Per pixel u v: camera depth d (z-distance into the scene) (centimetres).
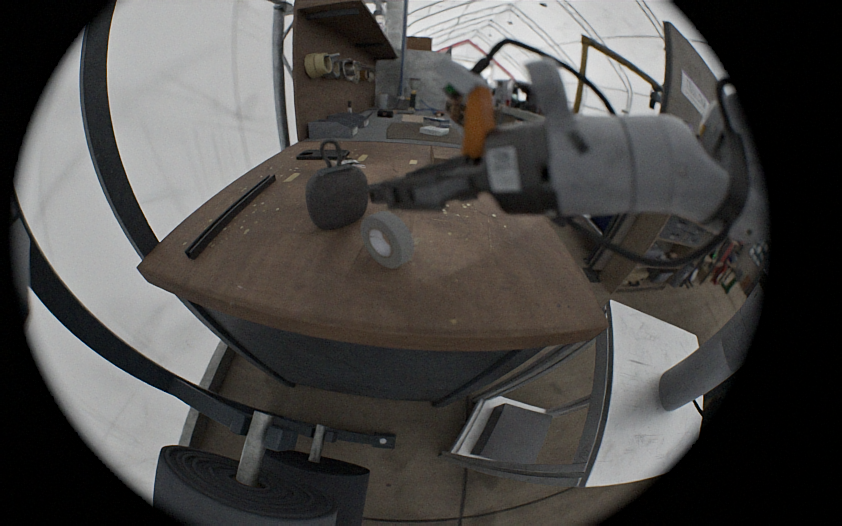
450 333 21.5
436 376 45.2
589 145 8.8
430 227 36.7
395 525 27.1
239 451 48.5
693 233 73.5
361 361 41.3
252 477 12.8
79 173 19.5
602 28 302.4
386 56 173.4
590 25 340.0
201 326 75.9
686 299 99.9
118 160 17.9
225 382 76.2
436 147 67.6
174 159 57.6
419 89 214.7
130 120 32.6
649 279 121.1
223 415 21.8
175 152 57.1
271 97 107.8
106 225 32.5
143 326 44.5
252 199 42.4
